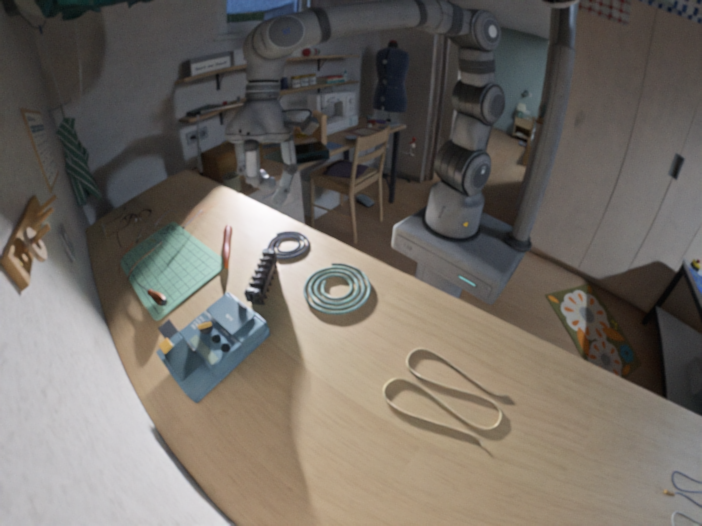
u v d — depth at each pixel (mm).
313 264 662
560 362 455
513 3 2243
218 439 337
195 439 327
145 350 436
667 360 981
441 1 345
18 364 82
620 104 1099
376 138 1817
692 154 840
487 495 280
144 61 892
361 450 353
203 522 174
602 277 1787
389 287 615
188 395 352
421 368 467
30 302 140
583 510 211
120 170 1088
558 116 488
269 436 358
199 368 387
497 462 322
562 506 230
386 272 650
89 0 226
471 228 728
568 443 320
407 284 623
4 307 91
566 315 1659
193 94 1278
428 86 2388
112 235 732
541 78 4273
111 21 592
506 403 404
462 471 318
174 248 683
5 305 93
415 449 354
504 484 289
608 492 219
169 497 167
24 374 84
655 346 1320
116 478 114
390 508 278
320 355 482
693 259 1015
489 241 745
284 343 496
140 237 725
